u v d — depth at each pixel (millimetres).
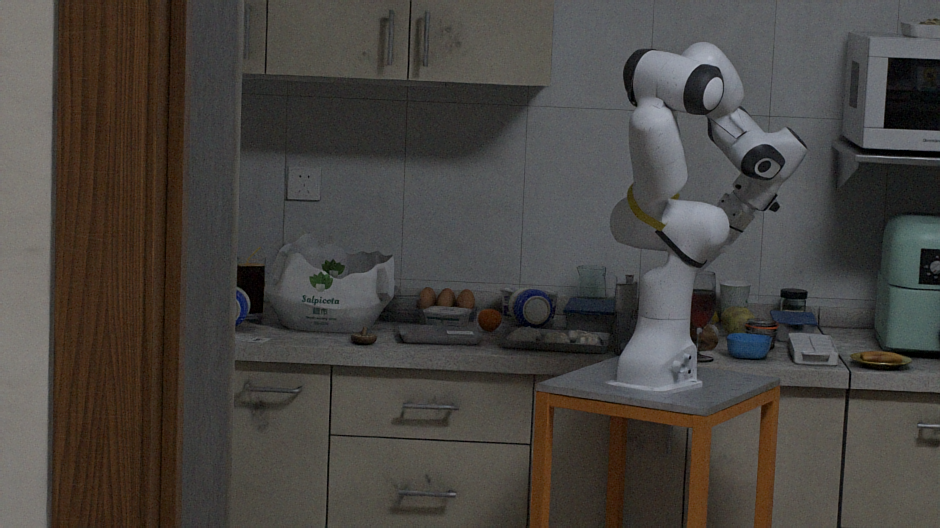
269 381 5047
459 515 5077
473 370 5003
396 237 5572
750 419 5022
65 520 1605
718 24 5468
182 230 1635
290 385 5047
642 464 5046
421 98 5519
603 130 5516
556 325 5414
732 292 5445
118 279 1578
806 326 5546
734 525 5059
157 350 1619
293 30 5185
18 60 1571
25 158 1581
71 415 1594
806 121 5495
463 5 5164
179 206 1629
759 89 5488
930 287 5122
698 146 5513
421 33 5176
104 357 1587
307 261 5338
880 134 5102
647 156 4493
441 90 5515
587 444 5043
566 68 5497
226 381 2398
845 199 5520
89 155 1566
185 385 2101
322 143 5544
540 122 5518
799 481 5039
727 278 5558
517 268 5573
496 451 5053
